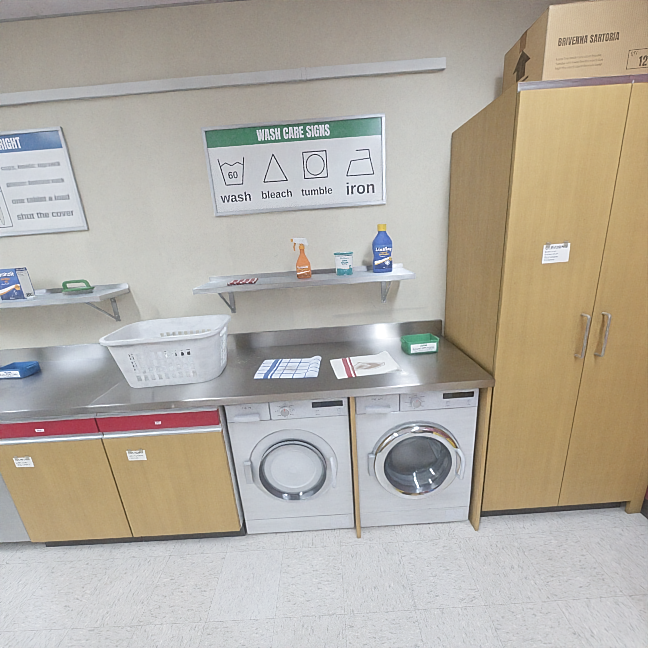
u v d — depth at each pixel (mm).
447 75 1593
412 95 1617
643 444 1512
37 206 1742
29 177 1700
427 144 1682
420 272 1877
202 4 1501
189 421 1424
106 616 1358
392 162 1706
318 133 1653
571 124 1121
